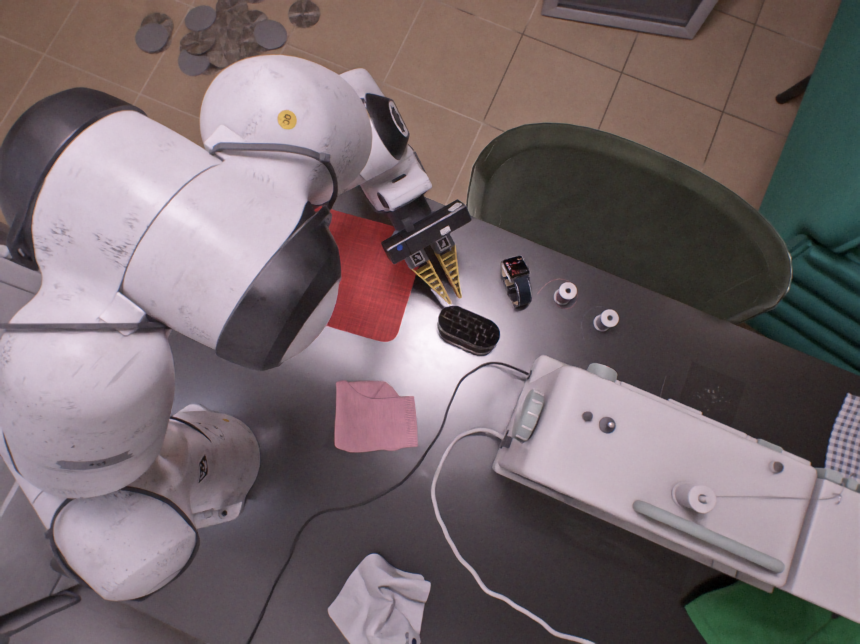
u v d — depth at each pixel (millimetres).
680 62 1855
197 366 935
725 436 639
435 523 895
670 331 956
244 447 872
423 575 881
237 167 377
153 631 1332
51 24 1850
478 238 982
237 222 350
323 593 875
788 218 1090
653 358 948
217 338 364
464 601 875
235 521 892
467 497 903
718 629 871
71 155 335
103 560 518
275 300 350
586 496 625
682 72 1849
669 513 597
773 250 858
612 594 880
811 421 932
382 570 837
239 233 348
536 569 885
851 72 1105
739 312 941
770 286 872
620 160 891
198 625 864
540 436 645
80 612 1278
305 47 1847
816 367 949
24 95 1803
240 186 365
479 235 983
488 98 1822
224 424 872
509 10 1882
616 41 1866
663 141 1803
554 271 973
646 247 1047
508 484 908
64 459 383
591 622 872
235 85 380
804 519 638
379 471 909
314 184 418
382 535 891
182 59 1824
